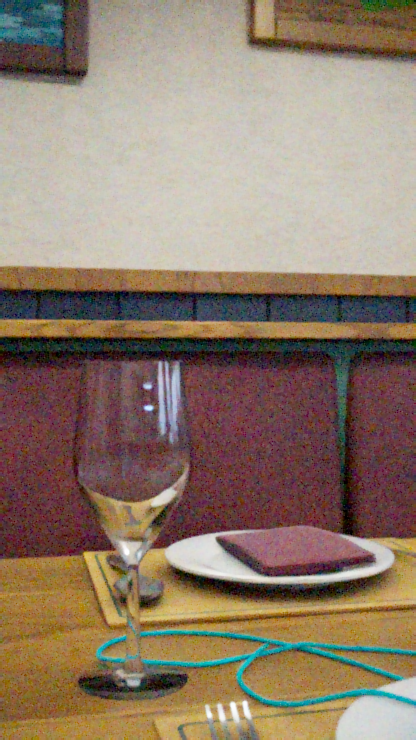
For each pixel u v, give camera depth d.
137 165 1.348
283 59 1.400
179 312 1.352
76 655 0.606
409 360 1.398
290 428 1.340
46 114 1.316
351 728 0.429
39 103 1.313
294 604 0.716
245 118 1.386
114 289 1.315
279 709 0.501
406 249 1.451
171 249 1.361
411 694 0.477
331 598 0.734
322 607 0.707
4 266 1.279
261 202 1.393
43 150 1.315
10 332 1.220
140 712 0.509
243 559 0.804
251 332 1.300
